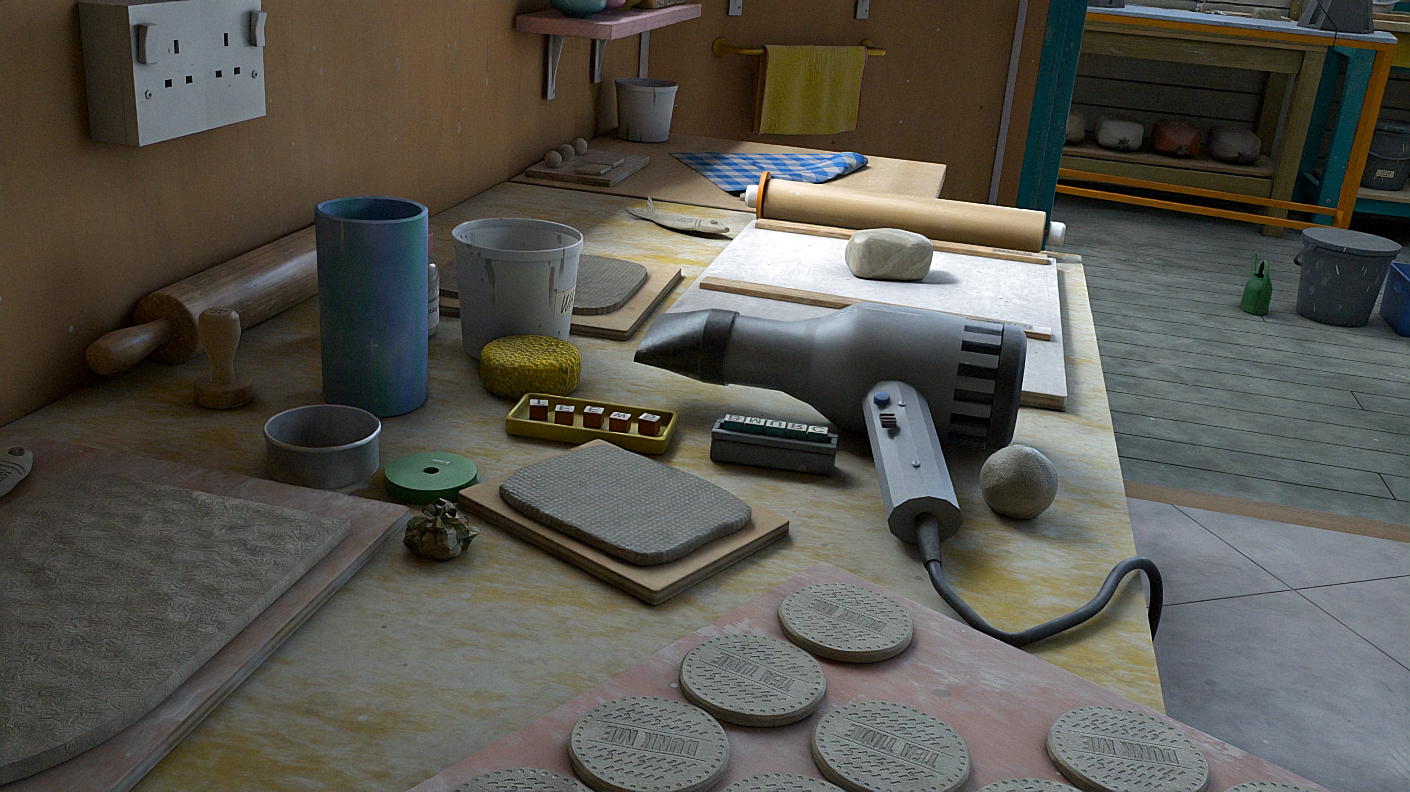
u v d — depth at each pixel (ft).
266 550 2.025
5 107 2.409
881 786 1.548
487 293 2.960
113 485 2.195
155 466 2.334
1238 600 7.314
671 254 4.105
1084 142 17.758
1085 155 17.003
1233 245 15.912
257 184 3.287
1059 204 17.481
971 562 2.282
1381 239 12.928
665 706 1.668
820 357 2.703
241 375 2.734
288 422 2.487
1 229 2.447
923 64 7.490
